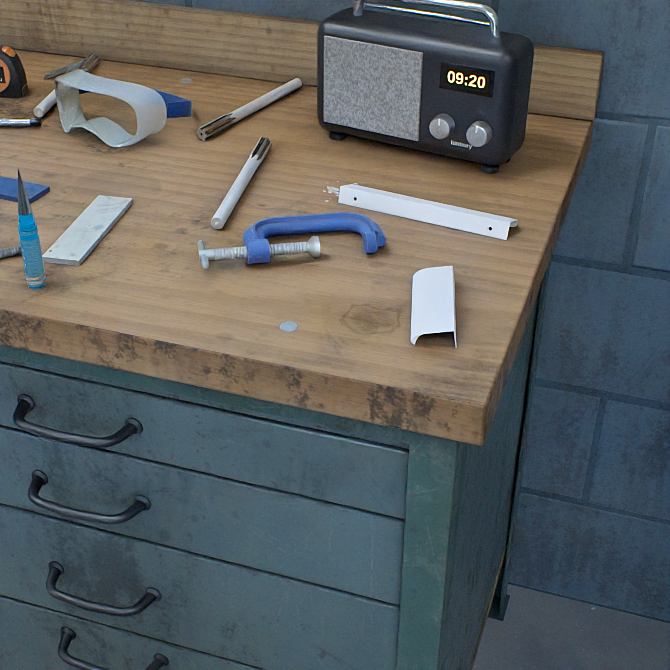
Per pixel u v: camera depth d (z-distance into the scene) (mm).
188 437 1085
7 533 1265
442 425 909
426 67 1237
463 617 1359
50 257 1080
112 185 1241
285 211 1187
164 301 1020
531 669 1779
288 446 1047
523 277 1066
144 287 1042
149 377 1046
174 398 1071
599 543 1823
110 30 1588
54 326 996
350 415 936
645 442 1688
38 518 1231
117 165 1290
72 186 1238
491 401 901
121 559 1221
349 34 1268
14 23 1636
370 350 951
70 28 1609
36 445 1167
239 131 1385
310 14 1502
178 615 1240
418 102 1261
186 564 1188
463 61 1211
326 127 1347
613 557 1829
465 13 1431
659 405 1647
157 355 973
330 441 1026
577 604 1902
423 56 1232
